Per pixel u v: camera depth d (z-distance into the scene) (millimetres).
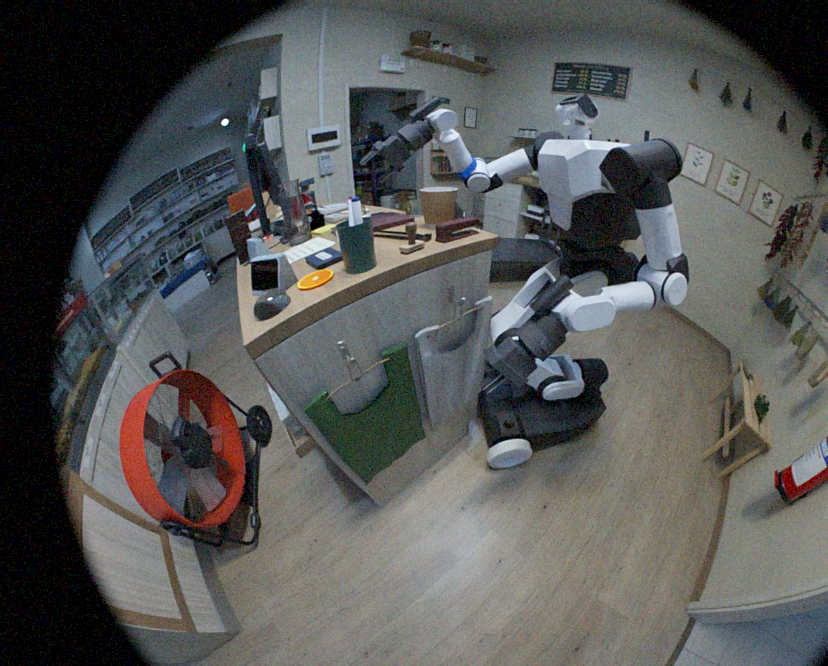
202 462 568
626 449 1256
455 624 706
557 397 1122
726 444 1115
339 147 1578
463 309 669
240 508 826
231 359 1452
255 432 961
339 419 502
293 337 347
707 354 1985
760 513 640
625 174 323
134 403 315
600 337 1885
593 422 1273
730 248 1504
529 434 1091
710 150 1037
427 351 611
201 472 622
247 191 980
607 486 1117
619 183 357
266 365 328
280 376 361
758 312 1535
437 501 1034
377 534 908
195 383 674
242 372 1378
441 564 863
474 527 975
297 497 942
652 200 336
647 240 420
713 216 1460
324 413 452
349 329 434
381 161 3928
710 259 1742
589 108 310
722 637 497
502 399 1174
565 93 1502
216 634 305
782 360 947
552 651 634
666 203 329
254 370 1401
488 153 2684
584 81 1272
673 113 1014
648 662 532
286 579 689
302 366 391
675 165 279
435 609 740
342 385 464
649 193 329
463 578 833
